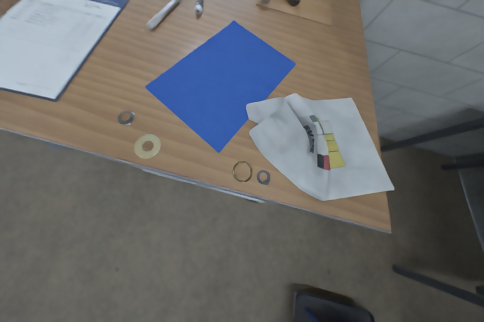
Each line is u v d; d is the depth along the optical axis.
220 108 0.406
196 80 0.429
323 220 1.195
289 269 1.058
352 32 0.586
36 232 0.982
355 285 1.067
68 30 0.439
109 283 0.934
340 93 0.471
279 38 0.529
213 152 0.363
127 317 0.891
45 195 1.057
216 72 0.446
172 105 0.394
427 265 1.162
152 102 0.392
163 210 1.101
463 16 0.651
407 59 0.847
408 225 1.252
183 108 0.394
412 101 1.075
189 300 0.946
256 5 0.580
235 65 0.463
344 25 0.596
